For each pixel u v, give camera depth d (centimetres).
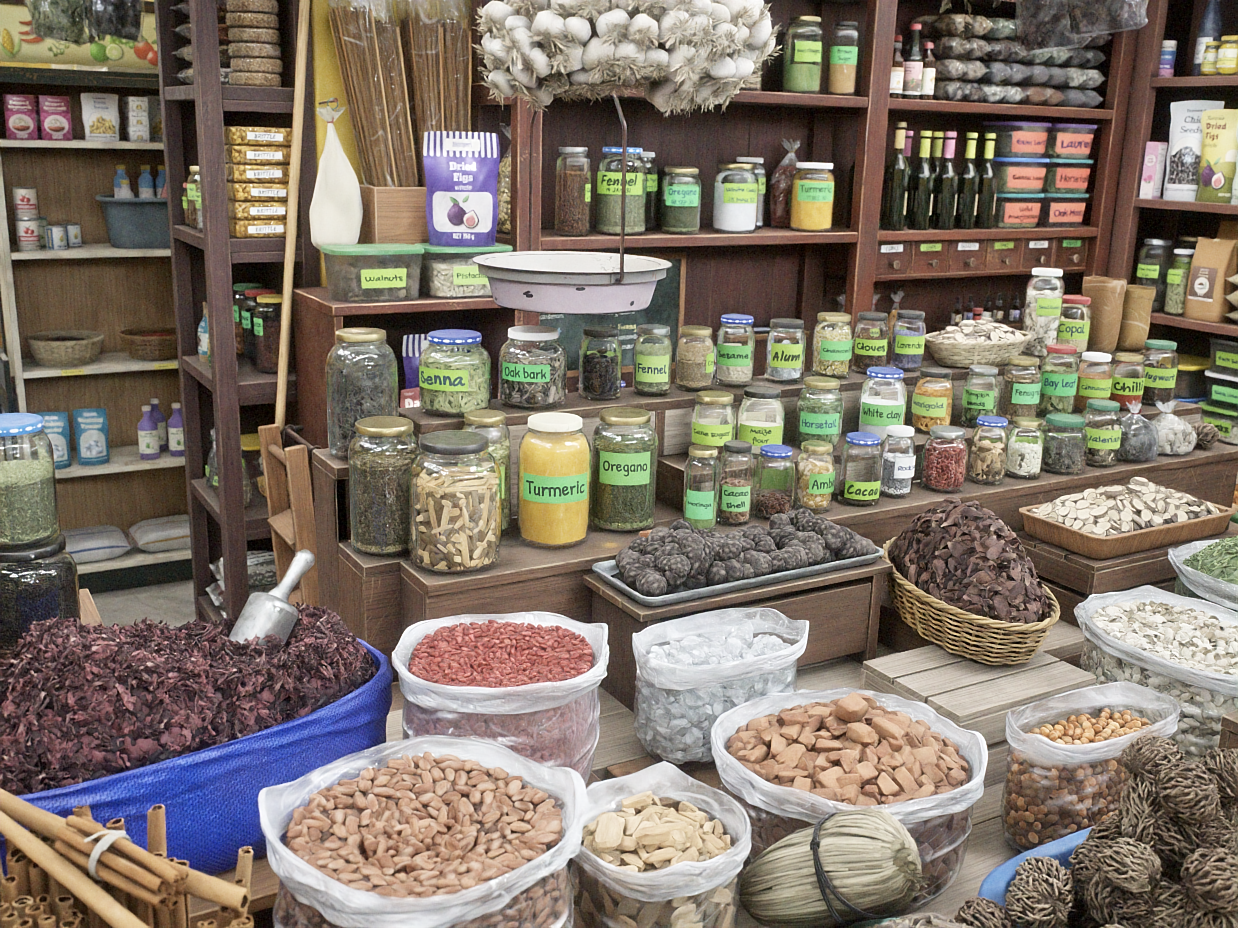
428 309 309.8
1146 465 270.7
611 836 137.7
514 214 322.5
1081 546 233.6
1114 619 206.1
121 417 486.7
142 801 134.2
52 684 132.2
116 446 488.4
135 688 136.1
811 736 155.7
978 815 178.8
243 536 337.6
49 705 132.3
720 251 390.5
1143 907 132.7
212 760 138.7
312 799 129.3
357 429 195.2
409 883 116.1
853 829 135.1
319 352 312.6
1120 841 134.9
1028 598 193.9
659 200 374.7
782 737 157.5
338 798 131.0
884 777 149.8
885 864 132.2
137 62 430.8
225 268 318.0
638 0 140.4
